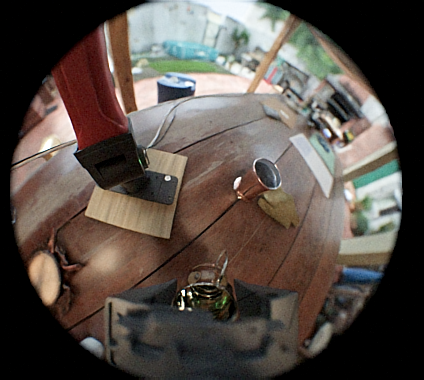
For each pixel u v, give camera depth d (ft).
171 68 6.640
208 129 1.295
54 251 0.442
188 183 0.994
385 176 5.803
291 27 2.297
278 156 1.500
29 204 0.466
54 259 0.411
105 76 0.188
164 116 1.207
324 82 7.294
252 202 1.094
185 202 0.931
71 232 0.585
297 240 1.095
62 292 0.365
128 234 0.732
